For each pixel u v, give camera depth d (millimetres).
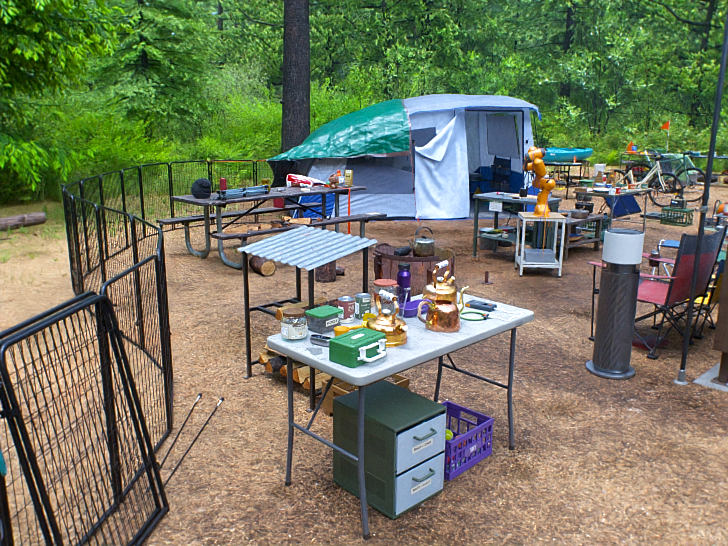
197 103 14327
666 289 4965
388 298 2687
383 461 2718
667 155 14493
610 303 4170
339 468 2962
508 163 11903
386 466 2709
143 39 14413
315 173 10244
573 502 2879
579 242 7928
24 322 2149
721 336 4083
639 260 4097
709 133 19661
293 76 14263
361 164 10421
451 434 3362
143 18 13815
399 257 5980
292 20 14047
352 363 2453
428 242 5930
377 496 2786
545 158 15063
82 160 11748
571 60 21831
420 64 19770
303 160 11897
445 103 10494
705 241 4383
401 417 2740
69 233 5968
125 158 12347
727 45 3676
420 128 10514
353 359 2450
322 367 2520
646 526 2714
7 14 9556
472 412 3318
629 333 4203
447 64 21079
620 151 19566
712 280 6370
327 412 3687
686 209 10184
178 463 3158
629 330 4195
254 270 7024
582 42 22805
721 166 17334
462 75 21428
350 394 2962
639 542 2611
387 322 2699
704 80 19788
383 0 22050
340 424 2901
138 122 13103
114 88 12610
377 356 2492
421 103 10655
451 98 10765
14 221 9375
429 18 20350
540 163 6629
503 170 11942
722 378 4162
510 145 11746
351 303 2970
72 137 11986
